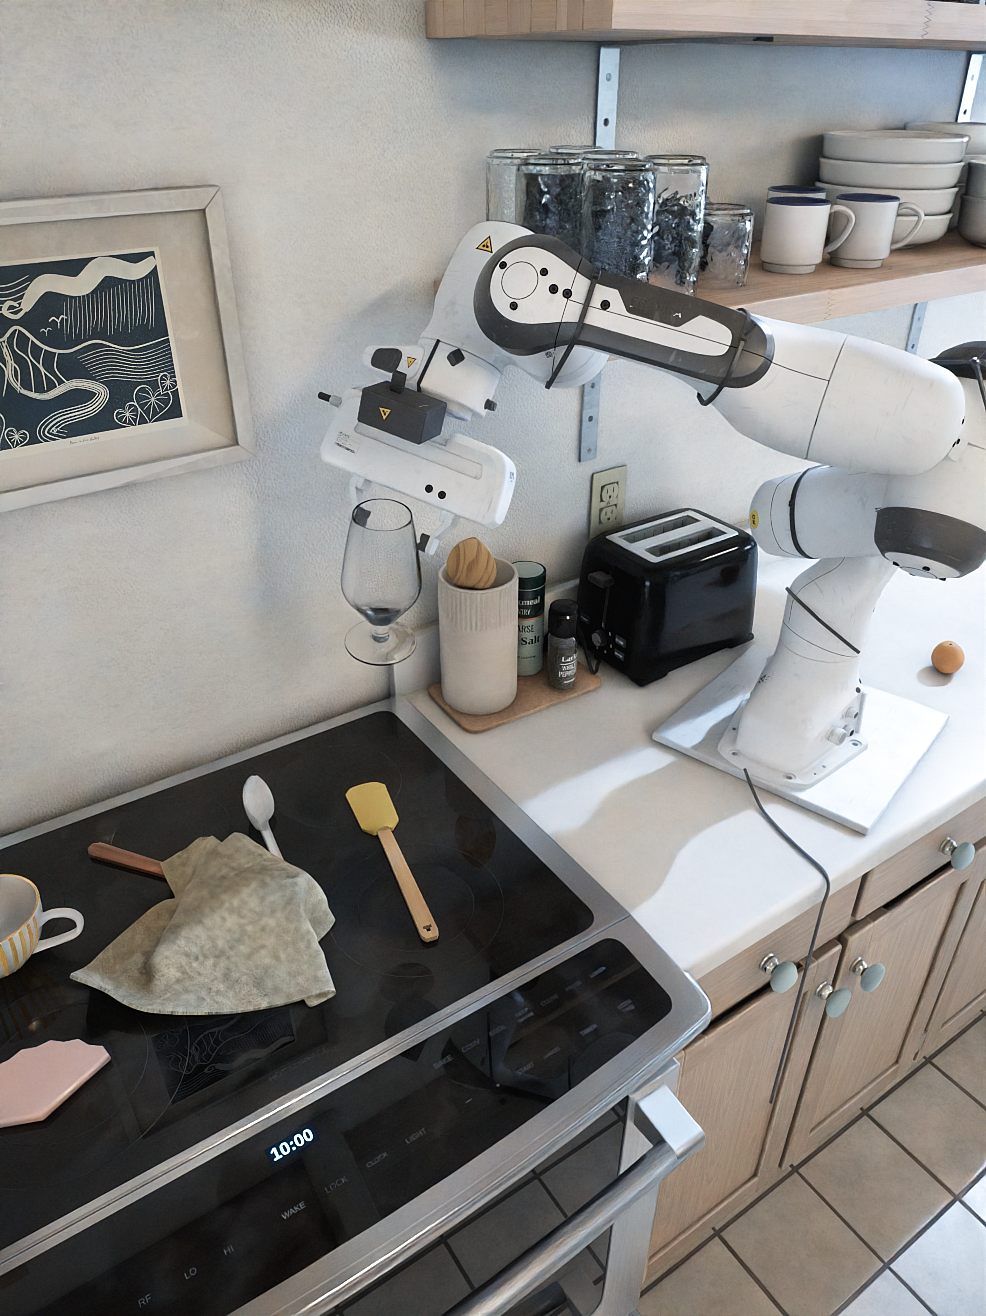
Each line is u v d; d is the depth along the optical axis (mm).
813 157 1461
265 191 1033
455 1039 929
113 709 1207
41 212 900
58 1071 883
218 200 984
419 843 1161
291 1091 878
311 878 1074
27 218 896
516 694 1443
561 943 1028
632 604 1418
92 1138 839
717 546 1453
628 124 1251
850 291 1157
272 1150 833
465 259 895
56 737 1180
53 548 1075
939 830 1314
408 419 838
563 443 1433
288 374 1141
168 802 1227
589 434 1448
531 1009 960
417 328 1211
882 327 1742
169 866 1091
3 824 1191
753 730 1273
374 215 1114
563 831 1195
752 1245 1627
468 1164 834
